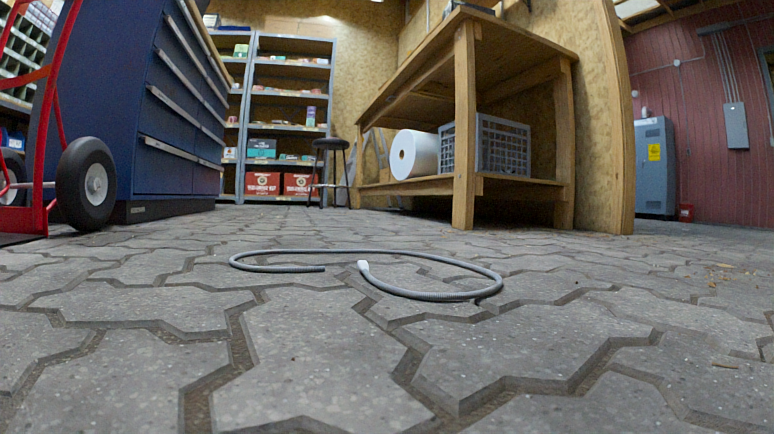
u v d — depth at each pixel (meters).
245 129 2.793
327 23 2.993
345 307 0.258
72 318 0.148
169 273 0.314
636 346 0.171
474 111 1.012
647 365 0.134
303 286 0.321
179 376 0.126
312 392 0.132
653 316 0.207
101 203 0.571
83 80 0.607
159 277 0.299
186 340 0.172
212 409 0.109
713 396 0.080
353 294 0.296
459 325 0.225
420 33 2.971
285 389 0.132
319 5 3.310
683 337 0.156
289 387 0.134
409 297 0.291
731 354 0.111
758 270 0.290
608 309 0.256
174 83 0.932
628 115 0.982
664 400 0.096
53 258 0.277
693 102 2.847
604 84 1.041
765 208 1.824
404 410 0.122
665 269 0.388
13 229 0.354
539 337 0.196
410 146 1.563
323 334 0.201
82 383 0.090
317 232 0.823
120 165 0.690
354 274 0.380
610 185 1.061
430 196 2.502
